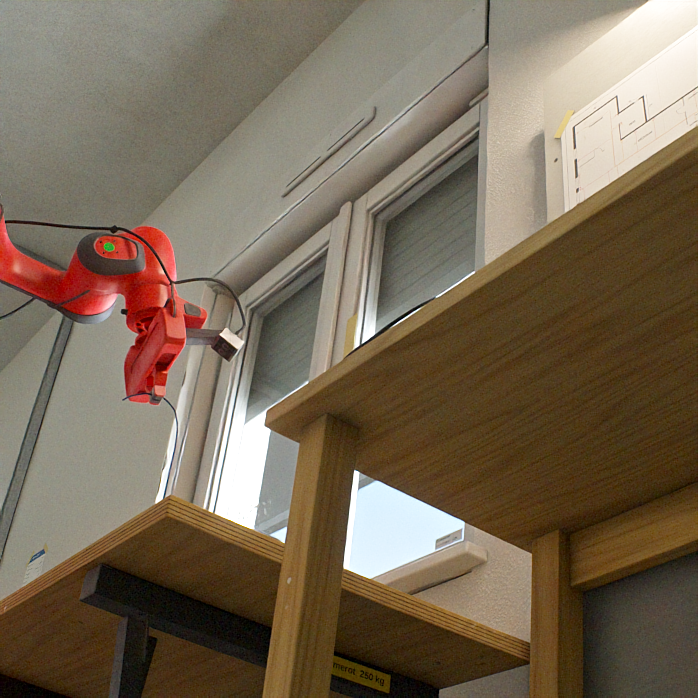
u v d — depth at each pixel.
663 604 1.155
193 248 3.363
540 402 1.040
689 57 1.569
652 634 1.148
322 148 2.806
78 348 3.982
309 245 2.825
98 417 3.386
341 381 1.044
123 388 3.305
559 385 1.013
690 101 1.521
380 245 2.544
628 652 1.164
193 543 1.140
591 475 1.146
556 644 1.167
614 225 0.828
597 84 1.752
